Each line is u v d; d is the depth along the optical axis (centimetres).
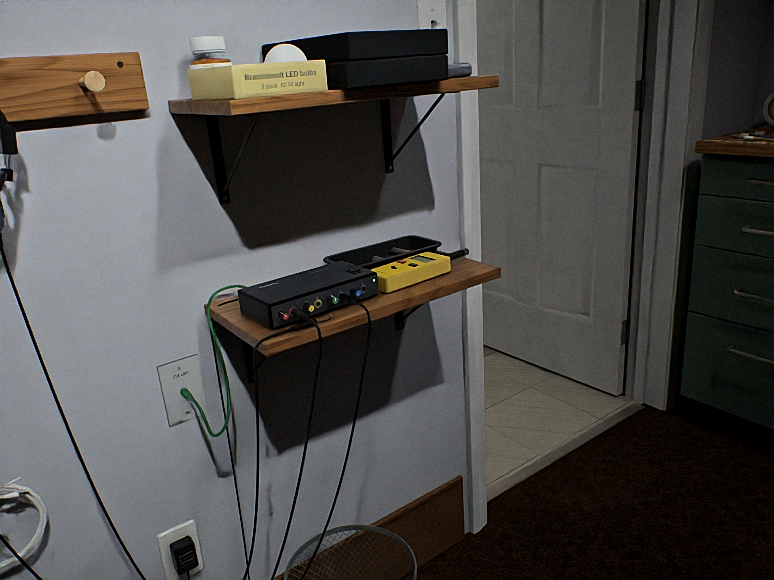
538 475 185.4
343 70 85.1
